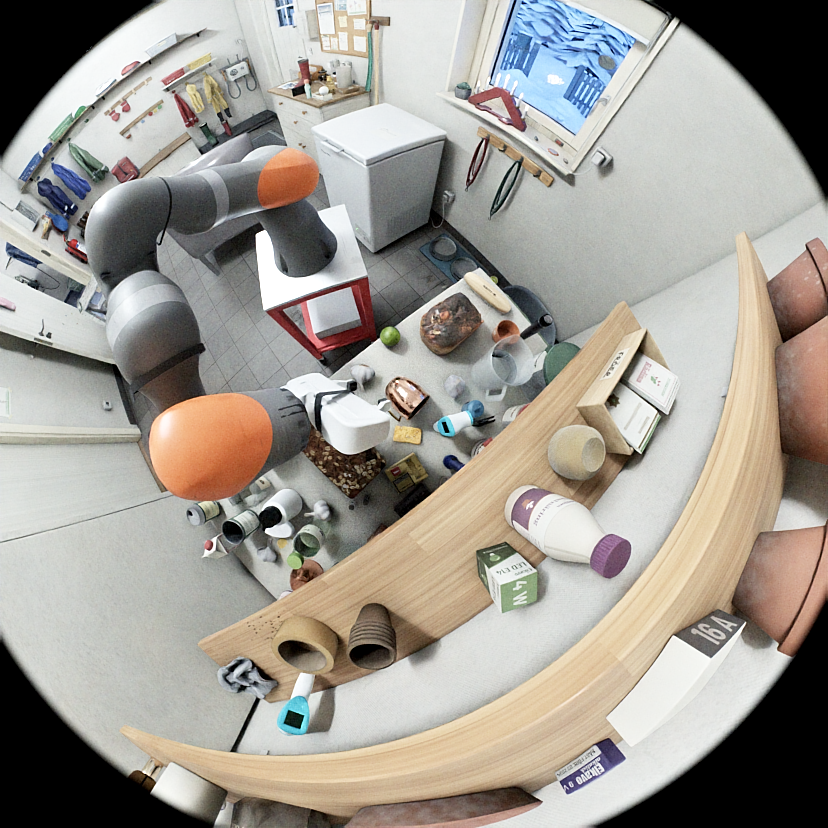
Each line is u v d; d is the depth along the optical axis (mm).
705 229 372
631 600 55
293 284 806
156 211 213
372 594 314
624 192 582
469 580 323
